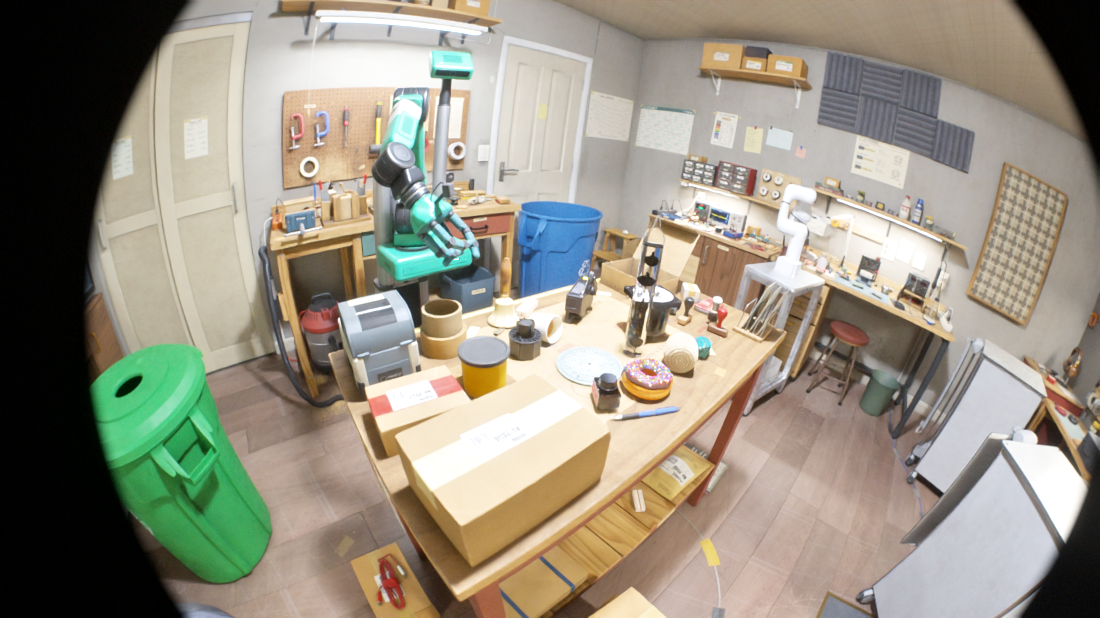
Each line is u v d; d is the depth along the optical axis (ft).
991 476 1.952
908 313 5.623
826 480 5.157
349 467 4.204
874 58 5.781
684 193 10.631
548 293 3.593
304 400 5.051
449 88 3.498
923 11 3.024
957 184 5.371
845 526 4.252
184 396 1.790
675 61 9.457
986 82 3.747
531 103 8.322
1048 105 2.697
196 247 3.934
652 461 1.894
